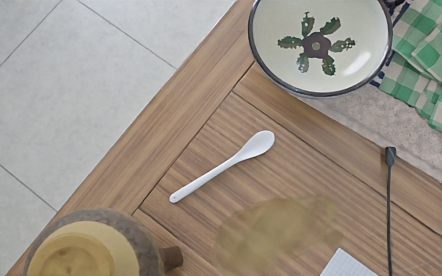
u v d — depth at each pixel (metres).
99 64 1.422
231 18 0.614
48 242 0.393
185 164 0.564
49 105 1.390
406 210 0.546
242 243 0.539
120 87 1.402
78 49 1.436
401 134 0.566
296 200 0.551
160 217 0.548
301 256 0.534
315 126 0.574
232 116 0.579
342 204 0.549
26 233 1.293
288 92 0.541
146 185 0.558
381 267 0.530
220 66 0.596
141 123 0.578
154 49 1.433
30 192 1.322
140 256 0.431
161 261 0.451
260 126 0.575
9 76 1.416
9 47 1.441
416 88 0.579
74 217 0.442
